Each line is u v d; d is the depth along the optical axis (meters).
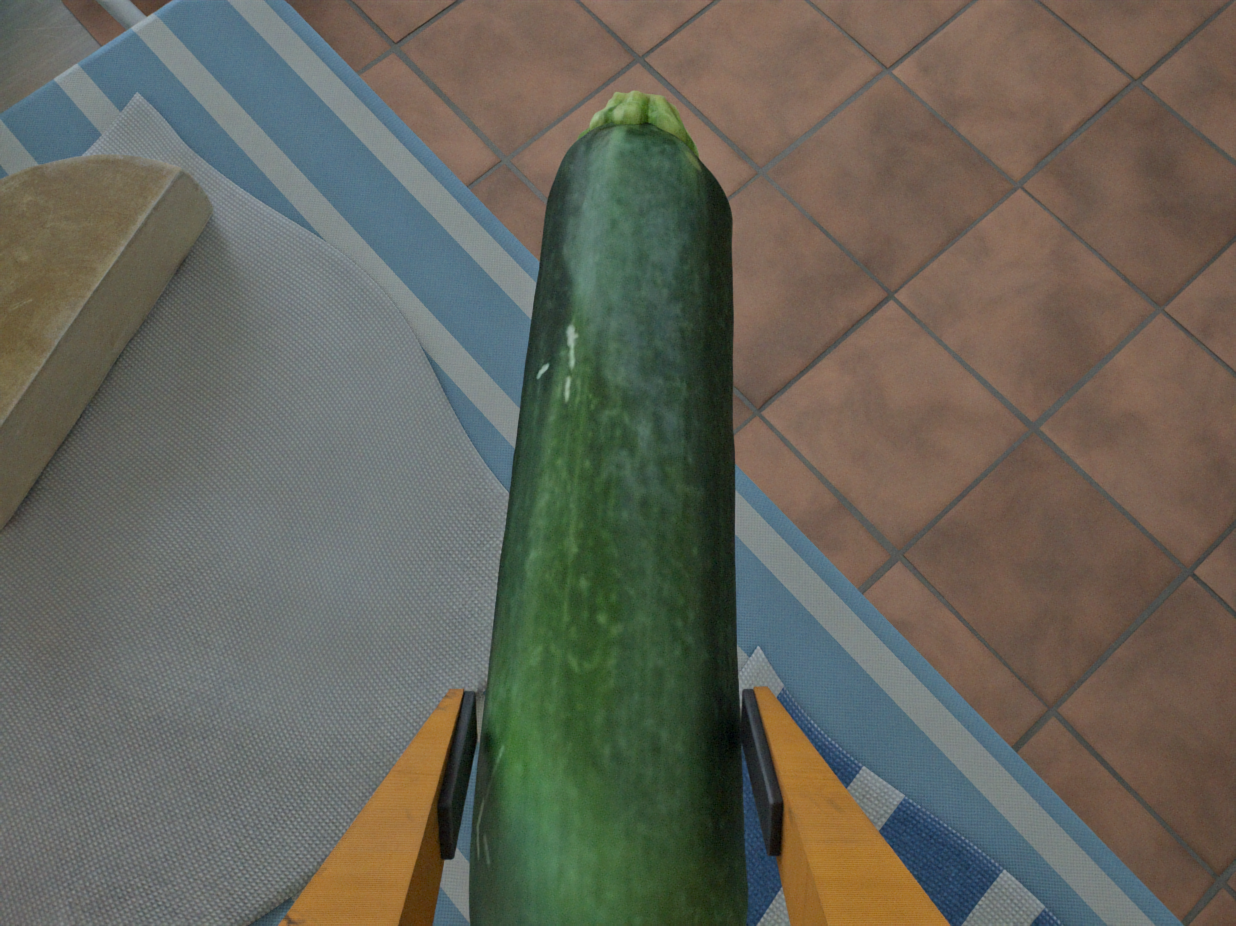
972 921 0.303
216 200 0.372
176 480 0.342
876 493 1.249
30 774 0.315
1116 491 1.250
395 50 1.436
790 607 0.331
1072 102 1.410
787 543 0.337
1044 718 1.174
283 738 0.316
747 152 1.388
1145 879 1.123
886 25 1.446
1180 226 1.355
